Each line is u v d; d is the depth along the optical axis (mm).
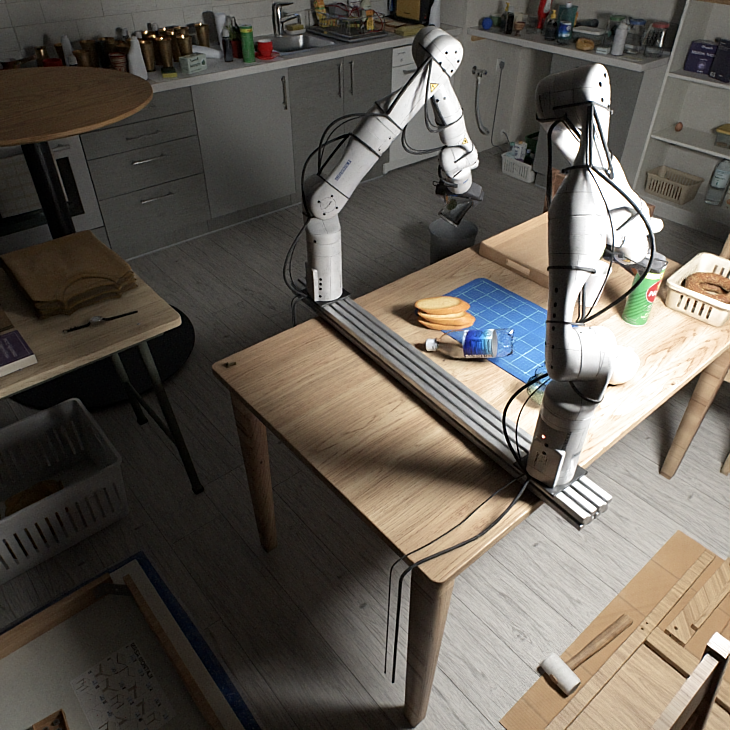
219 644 1753
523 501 1218
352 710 1618
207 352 2808
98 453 2167
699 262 1852
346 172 1475
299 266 3420
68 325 1658
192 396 2574
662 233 3757
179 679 1652
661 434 2417
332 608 1840
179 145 3261
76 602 1772
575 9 3740
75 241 1906
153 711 1588
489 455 1305
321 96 3690
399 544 1138
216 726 1497
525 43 3836
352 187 1504
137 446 2350
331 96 3736
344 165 1468
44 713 1583
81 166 2991
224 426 2437
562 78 987
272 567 1947
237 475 2241
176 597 1861
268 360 1561
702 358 1578
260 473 1754
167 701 1607
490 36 4005
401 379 1483
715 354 1593
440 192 1909
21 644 1712
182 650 1713
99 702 1604
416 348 1604
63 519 1912
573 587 1899
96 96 2142
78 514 1942
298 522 2081
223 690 1651
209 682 1646
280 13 3793
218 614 1824
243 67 3259
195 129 3276
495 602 1858
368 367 1542
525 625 1802
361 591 1884
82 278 1746
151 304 1740
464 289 1826
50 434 2154
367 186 4287
